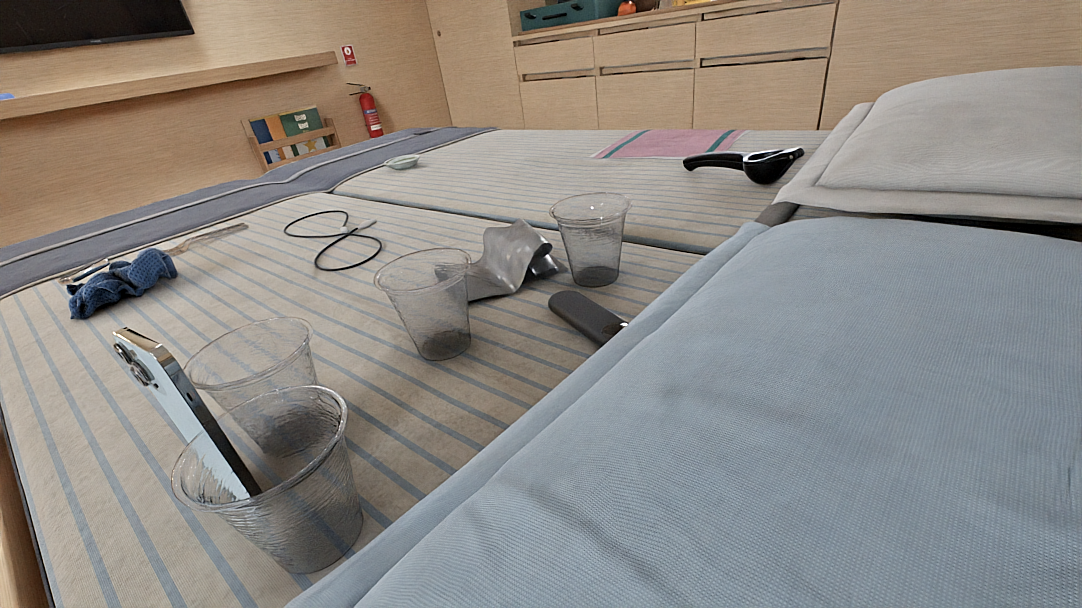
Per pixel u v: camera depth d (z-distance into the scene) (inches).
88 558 13.53
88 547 13.85
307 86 101.40
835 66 72.73
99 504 15.15
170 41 82.78
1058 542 5.69
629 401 9.21
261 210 43.99
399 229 33.69
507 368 18.07
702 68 85.00
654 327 15.25
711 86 85.48
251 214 43.35
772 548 6.18
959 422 7.26
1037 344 8.37
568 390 13.46
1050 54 58.92
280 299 27.01
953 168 20.73
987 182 20.10
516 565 6.91
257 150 95.15
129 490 15.37
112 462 16.65
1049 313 9.00
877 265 11.37
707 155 33.66
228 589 11.88
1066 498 6.08
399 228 33.87
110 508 14.90
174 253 35.91
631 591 6.13
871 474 6.76
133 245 38.57
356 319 23.24
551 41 102.07
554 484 7.96
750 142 40.64
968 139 21.03
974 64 63.41
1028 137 19.84
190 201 50.11
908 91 28.69
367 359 20.03
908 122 23.04
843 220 14.84
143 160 83.81
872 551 5.93
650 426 8.39
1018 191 19.59
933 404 7.61
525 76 111.43
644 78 92.37
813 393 8.14
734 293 11.96
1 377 24.12
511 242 23.94
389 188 45.20
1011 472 6.48
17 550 19.27
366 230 34.51
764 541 6.27
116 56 78.10
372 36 109.45
